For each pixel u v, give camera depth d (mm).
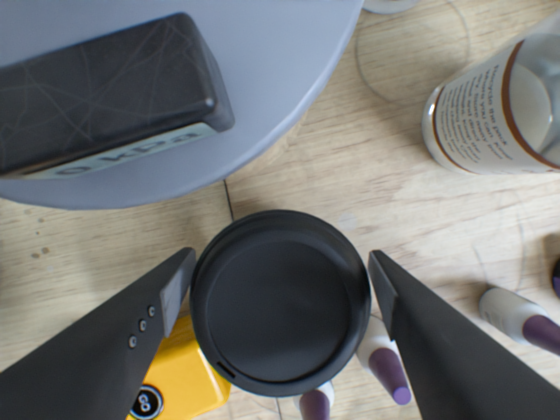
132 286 114
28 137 59
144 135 62
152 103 59
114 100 59
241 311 128
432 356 85
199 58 59
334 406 241
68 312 237
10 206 232
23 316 238
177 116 60
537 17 223
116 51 58
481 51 224
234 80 83
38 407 67
